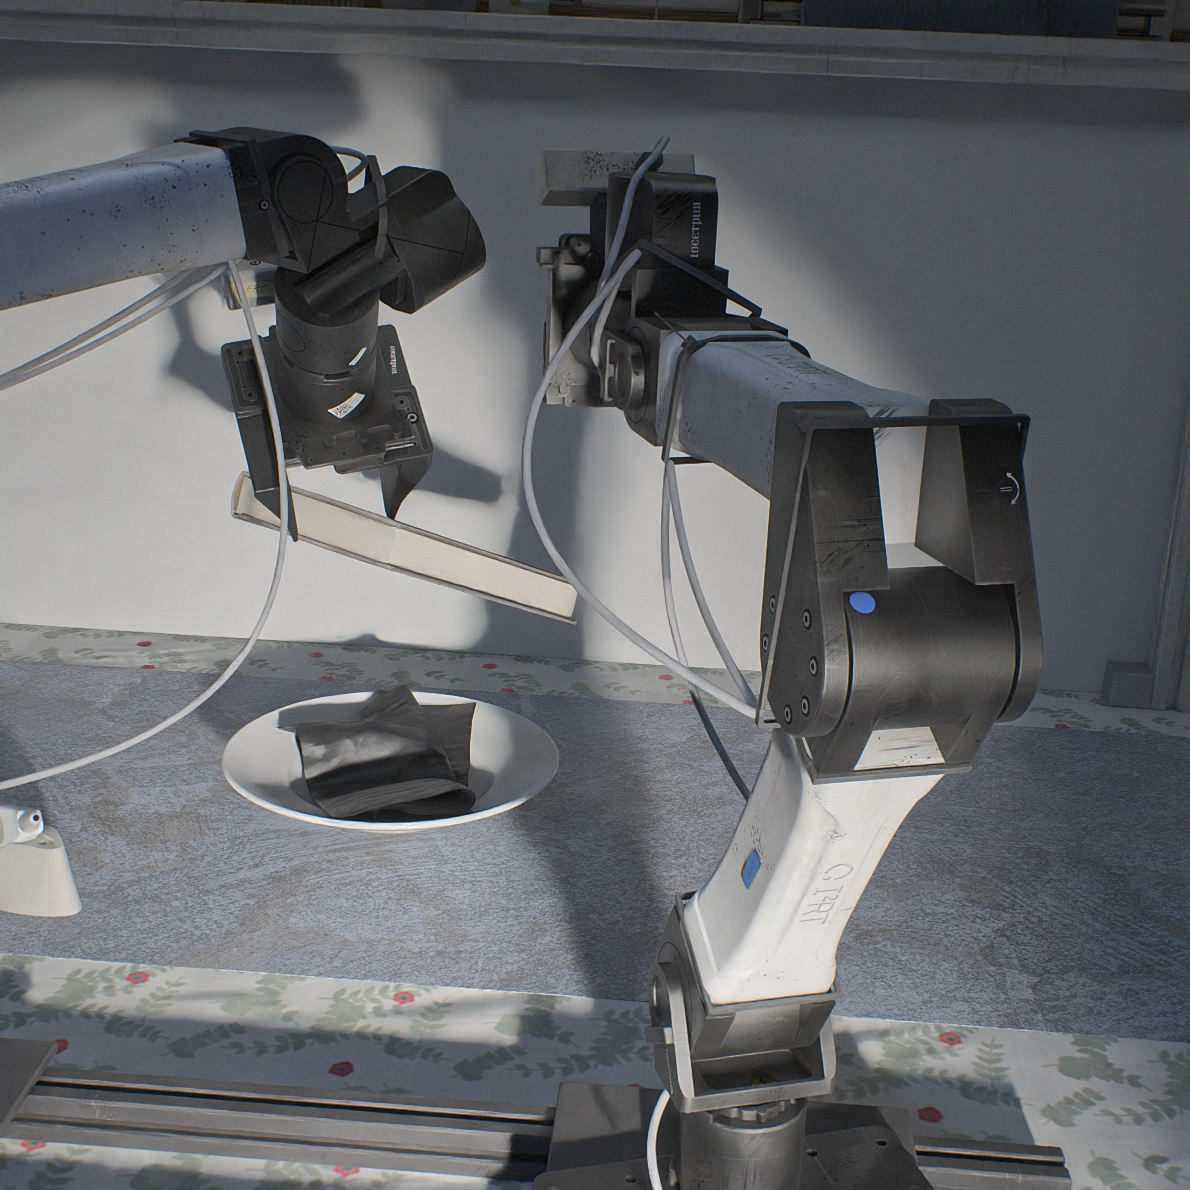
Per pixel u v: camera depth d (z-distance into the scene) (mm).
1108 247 1559
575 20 1494
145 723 1516
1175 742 1574
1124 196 1544
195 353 1653
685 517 1668
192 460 1687
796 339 1606
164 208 839
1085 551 1649
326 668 1669
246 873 1253
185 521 1707
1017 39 1472
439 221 938
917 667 619
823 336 1603
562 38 1508
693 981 803
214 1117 928
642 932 1194
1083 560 1652
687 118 1551
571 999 1107
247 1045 1041
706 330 830
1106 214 1550
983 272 1574
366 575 1711
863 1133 905
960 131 1537
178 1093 946
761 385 713
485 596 1116
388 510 1077
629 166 963
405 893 1234
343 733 1375
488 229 1595
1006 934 1212
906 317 1592
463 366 1637
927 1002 1120
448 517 1686
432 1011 1087
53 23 1536
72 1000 1082
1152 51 1467
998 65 1481
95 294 1642
